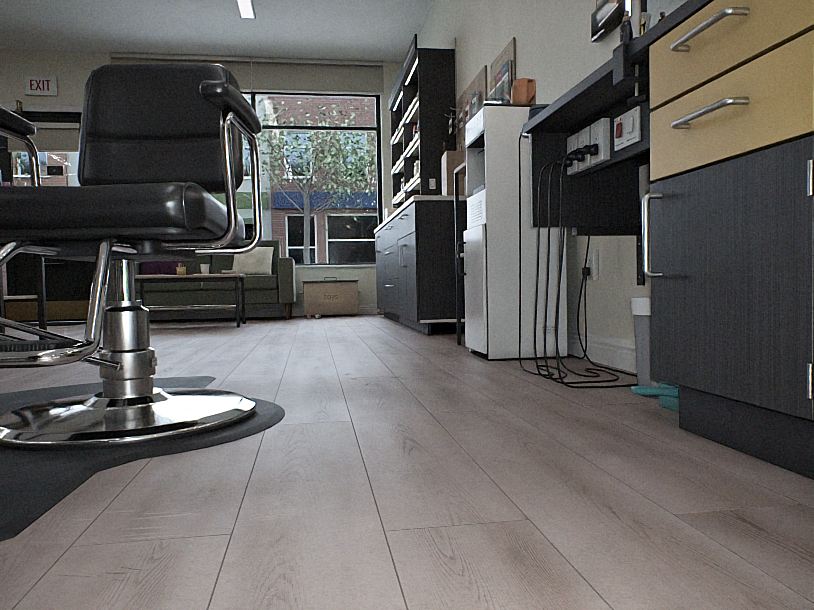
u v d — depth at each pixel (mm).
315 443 1278
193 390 1691
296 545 777
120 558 750
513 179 2533
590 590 649
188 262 6406
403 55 6658
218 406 1472
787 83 932
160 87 1786
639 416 1468
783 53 939
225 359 2811
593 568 699
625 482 992
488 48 3825
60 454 1197
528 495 941
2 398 1843
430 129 4632
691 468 1058
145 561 740
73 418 1342
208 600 645
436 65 4623
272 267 6536
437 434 1333
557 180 2073
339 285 6455
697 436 1271
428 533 806
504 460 1128
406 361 2602
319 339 3757
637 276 2133
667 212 1254
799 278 919
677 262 1224
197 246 1402
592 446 1211
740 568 691
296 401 1749
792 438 1025
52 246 1316
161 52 6432
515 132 2528
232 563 730
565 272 2580
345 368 2422
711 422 1233
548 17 2872
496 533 801
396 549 759
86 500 960
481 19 3960
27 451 1224
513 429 1364
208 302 5876
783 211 947
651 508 877
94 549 778
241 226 1660
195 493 982
